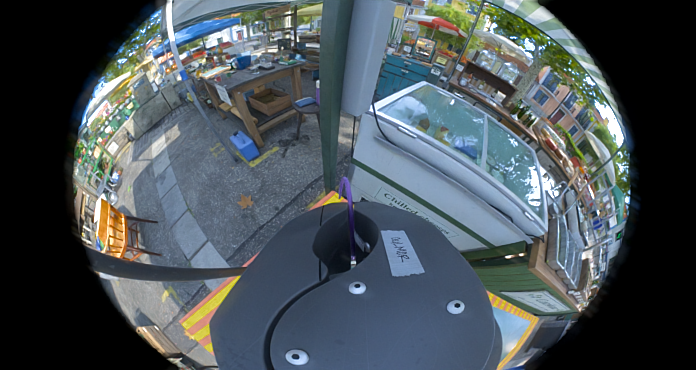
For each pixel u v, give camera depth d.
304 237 0.053
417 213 0.730
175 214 0.953
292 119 1.768
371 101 0.385
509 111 1.293
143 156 1.208
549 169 1.762
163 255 0.698
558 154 0.891
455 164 0.408
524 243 0.400
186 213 0.989
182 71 0.419
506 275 0.437
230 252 0.910
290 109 1.522
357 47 0.226
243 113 1.044
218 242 0.929
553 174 1.727
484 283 0.643
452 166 0.420
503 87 1.262
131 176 0.982
